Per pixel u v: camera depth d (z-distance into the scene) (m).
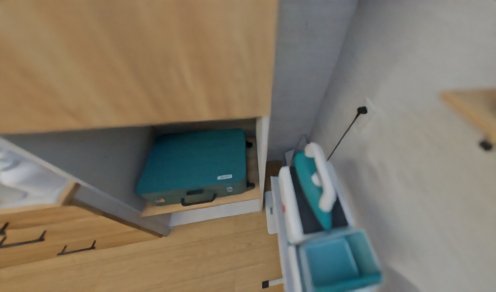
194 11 0.274
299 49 0.866
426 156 0.495
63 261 1.068
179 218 1.215
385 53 0.622
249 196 1.012
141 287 1.024
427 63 0.479
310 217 0.513
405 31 0.540
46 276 1.018
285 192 0.570
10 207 0.527
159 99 0.384
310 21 0.775
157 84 0.356
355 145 0.829
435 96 0.463
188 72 0.349
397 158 0.594
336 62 0.963
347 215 0.531
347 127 0.888
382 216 0.678
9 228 0.625
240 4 0.278
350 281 0.367
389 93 0.613
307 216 0.514
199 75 0.358
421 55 0.494
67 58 0.291
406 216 0.571
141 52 0.305
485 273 0.380
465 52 0.395
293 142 1.516
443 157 0.452
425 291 0.519
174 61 0.327
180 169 0.882
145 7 0.259
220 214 1.257
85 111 0.373
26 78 0.302
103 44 0.285
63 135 0.546
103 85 0.337
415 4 0.504
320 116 1.218
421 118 0.504
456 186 0.426
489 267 0.373
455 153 0.425
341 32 0.840
